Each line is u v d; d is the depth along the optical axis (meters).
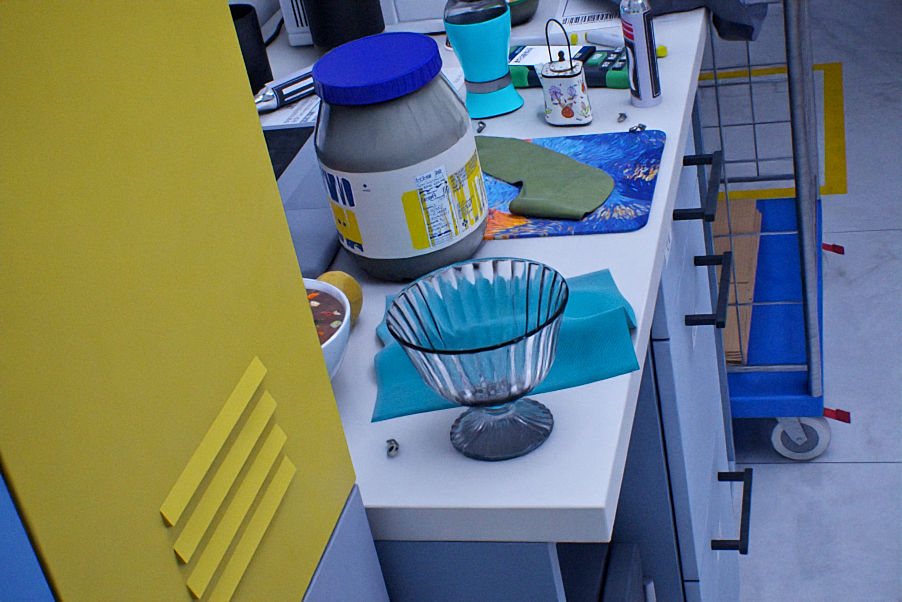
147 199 0.615
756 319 2.348
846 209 2.986
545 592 0.885
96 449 0.565
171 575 0.621
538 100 1.438
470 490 0.875
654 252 1.106
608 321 0.966
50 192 0.540
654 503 1.414
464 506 0.863
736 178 2.710
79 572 0.548
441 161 1.078
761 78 3.714
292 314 0.768
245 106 0.720
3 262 0.509
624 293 1.057
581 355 0.970
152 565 0.605
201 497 0.652
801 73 1.868
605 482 0.858
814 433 2.225
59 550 0.536
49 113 0.542
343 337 0.959
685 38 1.520
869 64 3.664
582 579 1.360
